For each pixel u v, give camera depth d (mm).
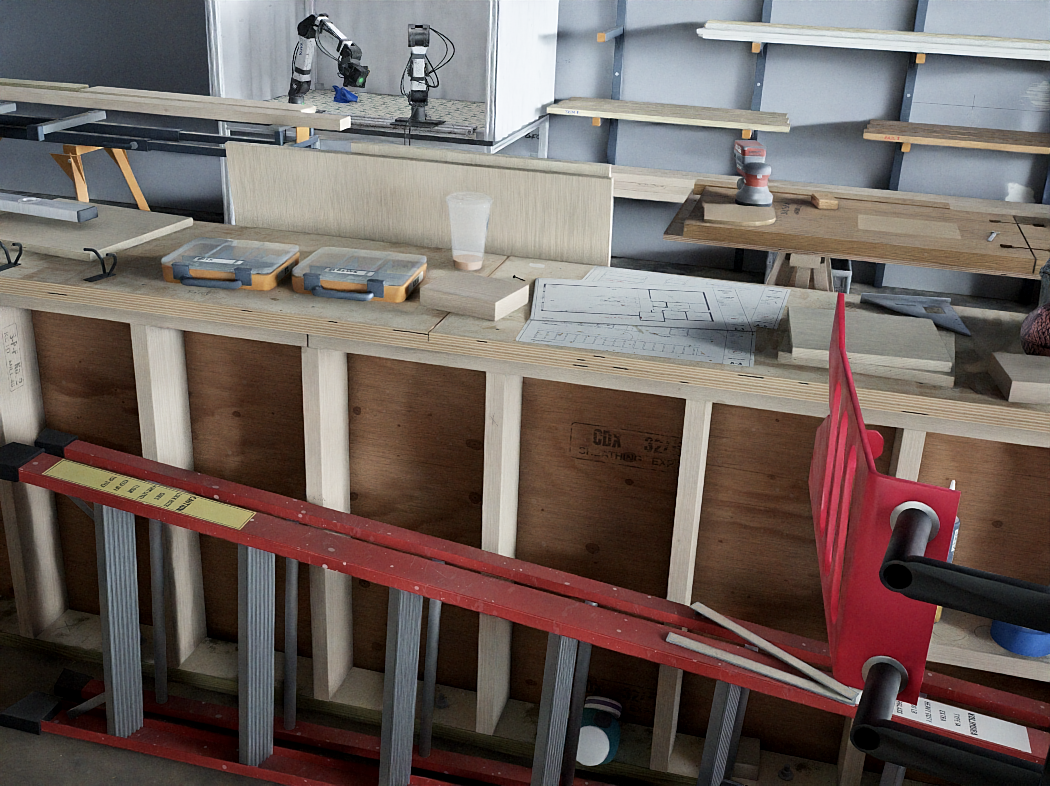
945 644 2132
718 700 2029
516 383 2265
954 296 5730
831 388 1398
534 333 2158
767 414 2206
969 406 1927
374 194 2657
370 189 2654
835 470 1289
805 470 2226
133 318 2339
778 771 2410
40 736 2483
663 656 2019
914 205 3893
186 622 2670
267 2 5661
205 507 2212
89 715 2536
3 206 2687
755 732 2469
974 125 5474
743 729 2475
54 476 2233
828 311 2232
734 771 2387
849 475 1200
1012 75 5355
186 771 2401
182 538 2600
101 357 2568
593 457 2336
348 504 2521
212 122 6508
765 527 2291
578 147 6011
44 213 2650
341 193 2679
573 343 2116
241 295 2300
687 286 2468
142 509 2198
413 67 5035
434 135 5069
